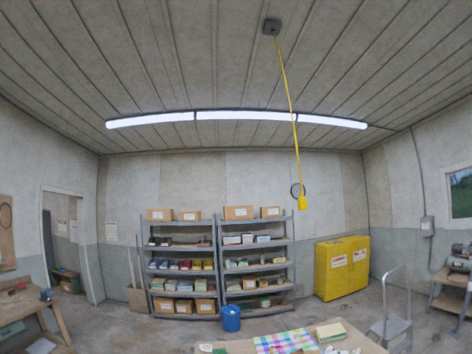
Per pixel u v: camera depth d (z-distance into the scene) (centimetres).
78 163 229.1
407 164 237.9
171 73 132.1
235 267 268.3
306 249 318.2
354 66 121.0
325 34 94.2
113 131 216.0
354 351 62.7
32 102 92.8
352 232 335.5
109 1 49.5
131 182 300.0
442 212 159.5
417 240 205.5
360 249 283.4
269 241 277.9
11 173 84.8
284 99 186.0
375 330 82.6
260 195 325.4
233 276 294.7
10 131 77.3
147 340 161.1
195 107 192.8
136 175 303.5
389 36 77.9
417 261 196.1
